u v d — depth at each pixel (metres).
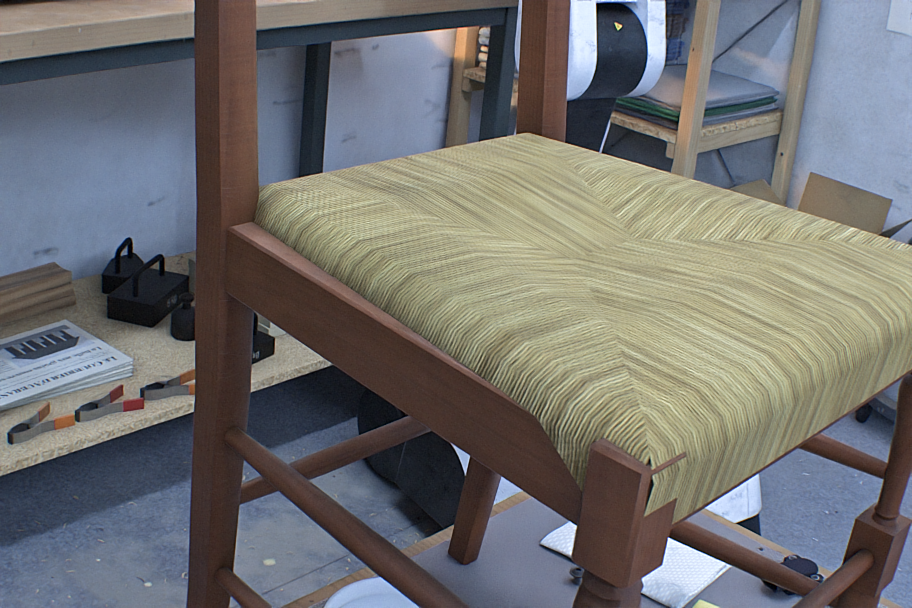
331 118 2.870
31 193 2.352
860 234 0.892
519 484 0.655
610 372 0.638
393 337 0.714
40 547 1.953
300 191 0.849
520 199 0.888
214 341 0.869
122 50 1.725
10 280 2.269
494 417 0.660
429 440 2.069
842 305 0.759
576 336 0.673
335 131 2.893
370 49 2.884
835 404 0.730
